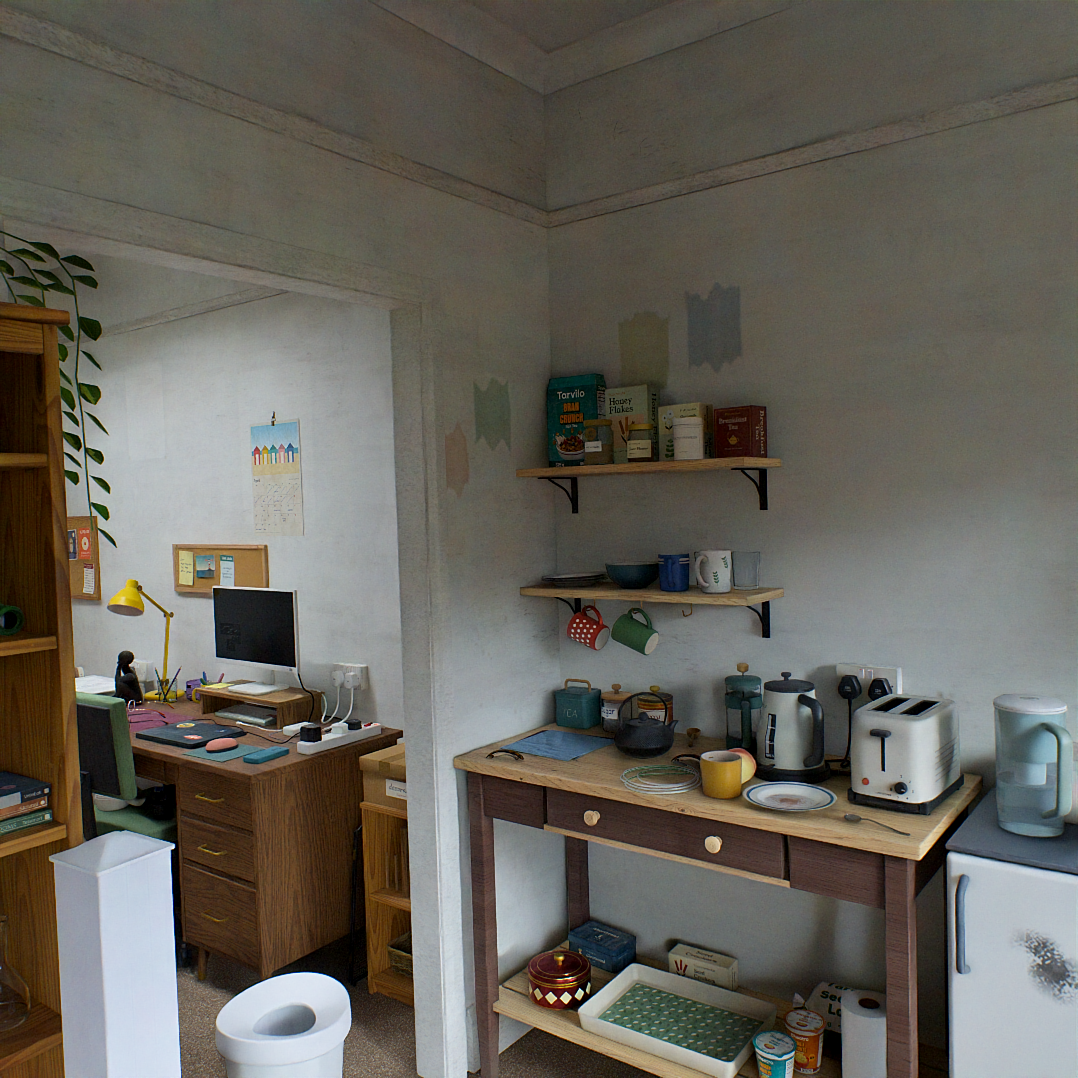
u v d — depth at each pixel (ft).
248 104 6.329
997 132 6.726
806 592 7.752
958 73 6.861
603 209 8.699
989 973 5.594
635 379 8.629
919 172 7.057
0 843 4.150
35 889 4.607
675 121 8.252
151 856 3.952
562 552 9.226
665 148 8.324
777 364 7.803
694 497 8.327
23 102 5.235
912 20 7.032
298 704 10.937
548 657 9.158
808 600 7.745
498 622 8.548
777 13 7.652
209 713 11.714
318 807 9.657
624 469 7.886
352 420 10.946
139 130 5.782
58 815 4.425
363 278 7.172
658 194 8.346
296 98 6.734
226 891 9.406
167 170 5.932
